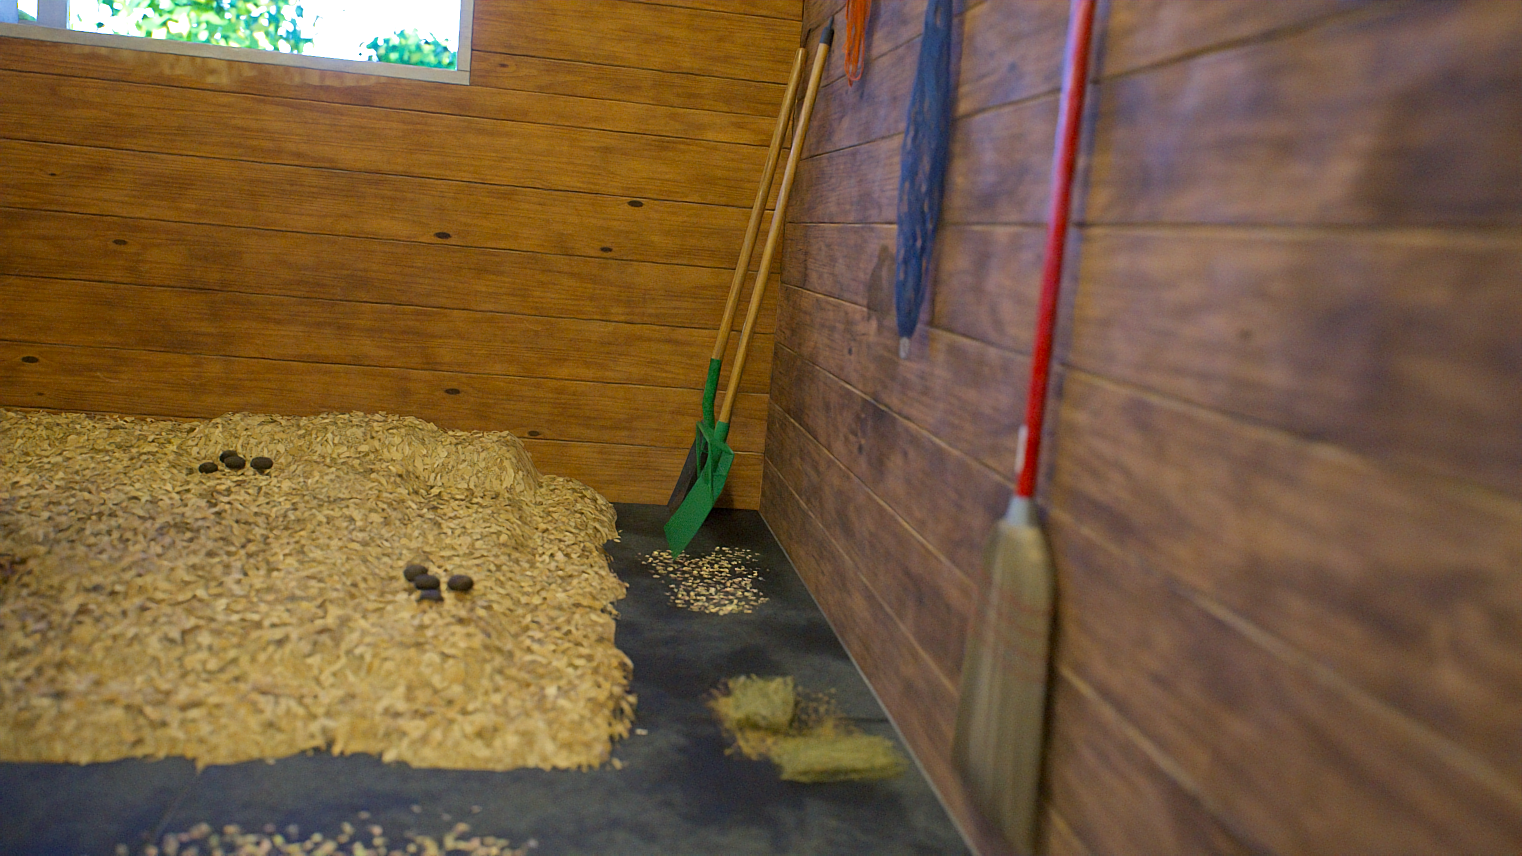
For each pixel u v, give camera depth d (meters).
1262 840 1.169
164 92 3.706
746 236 3.860
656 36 3.883
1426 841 0.954
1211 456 1.305
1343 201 1.110
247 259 3.812
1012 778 1.670
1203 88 1.374
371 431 3.657
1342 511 1.082
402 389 3.938
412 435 3.682
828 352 3.237
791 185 3.485
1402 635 0.996
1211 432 1.308
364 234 3.849
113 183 3.725
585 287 3.971
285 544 2.914
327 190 3.814
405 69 3.789
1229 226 1.304
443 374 3.949
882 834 1.936
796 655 2.733
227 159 3.763
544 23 3.830
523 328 3.962
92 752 1.950
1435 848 0.944
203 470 3.395
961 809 2.002
